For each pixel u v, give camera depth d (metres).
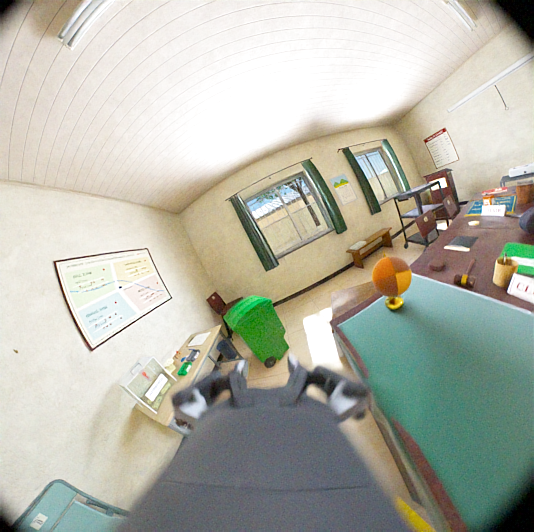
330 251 2.270
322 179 1.887
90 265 0.593
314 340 1.278
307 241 2.361
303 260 2.372
